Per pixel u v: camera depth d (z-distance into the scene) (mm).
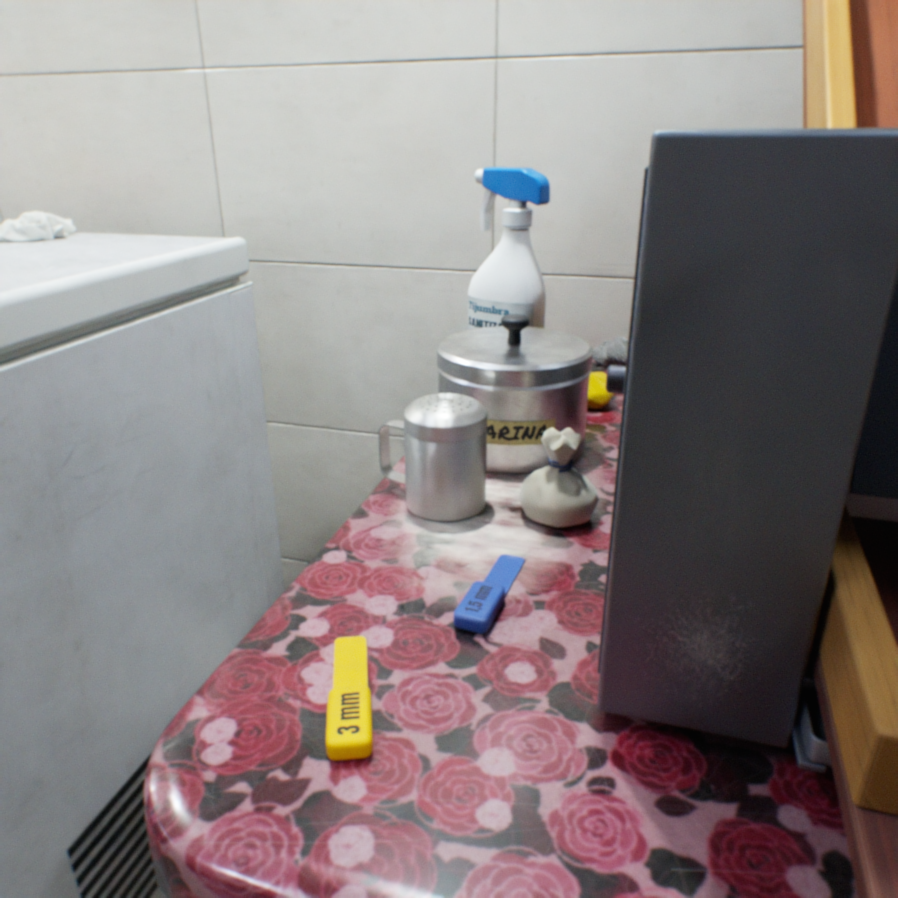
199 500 1011
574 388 686
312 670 447
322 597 517
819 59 537
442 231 1098
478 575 542
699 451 322
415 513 624
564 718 409
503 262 840
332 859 331
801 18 876
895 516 404
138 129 1179
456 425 582
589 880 321
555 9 946
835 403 299
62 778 818
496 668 448
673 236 293
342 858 331
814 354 294
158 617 952
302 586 530
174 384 931
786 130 269
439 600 513
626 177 997
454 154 1051
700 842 337
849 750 284
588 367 697
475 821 348
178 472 959
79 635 819
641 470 334
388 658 457
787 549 328
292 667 450
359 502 1328
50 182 1264
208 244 982
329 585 531
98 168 1227
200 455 1001
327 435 1294
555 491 590
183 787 368
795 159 271
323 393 1264
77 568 805
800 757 347
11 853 759
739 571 338
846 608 317
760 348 299
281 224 1169
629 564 353
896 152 261
